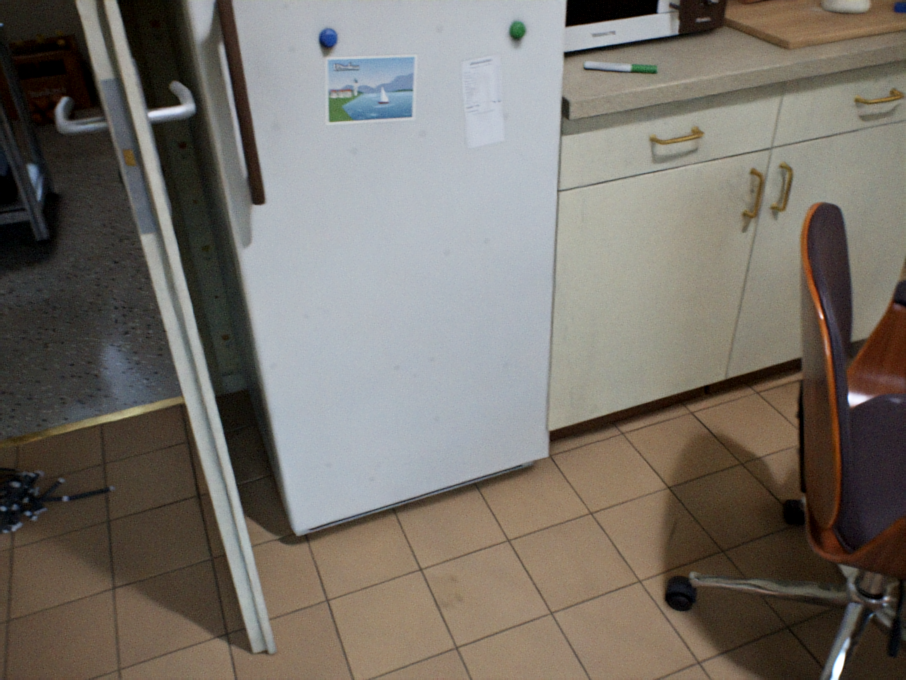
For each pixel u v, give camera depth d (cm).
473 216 150.9
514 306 165.6
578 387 191.4
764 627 162.4
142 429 216.3
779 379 225.2
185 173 192.6
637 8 168.2
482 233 153.6
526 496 192.8
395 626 165.1
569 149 156.4
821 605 152.9
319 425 163.3
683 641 160.6
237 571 147.0
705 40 175.0
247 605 152.5
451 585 172.8
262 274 141.5
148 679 157.3
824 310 107.0
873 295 213.5
